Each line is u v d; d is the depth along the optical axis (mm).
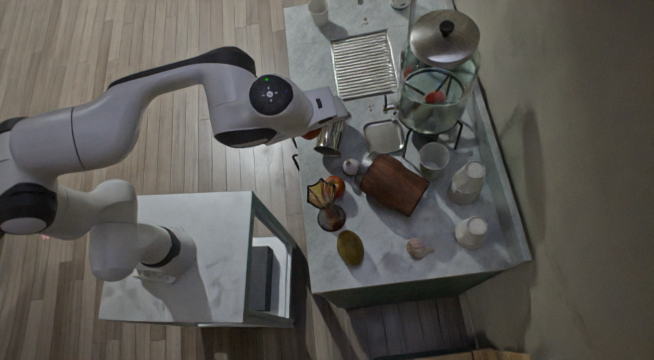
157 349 2004
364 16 1433
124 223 974
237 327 1990
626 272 628
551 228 876
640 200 572
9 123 697
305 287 2014
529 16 821
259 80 660
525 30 851
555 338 921
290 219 2157
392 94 1299
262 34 2661
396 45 1367
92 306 2135
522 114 939
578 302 793
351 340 1894
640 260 592
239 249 1286
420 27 854
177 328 2029
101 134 636
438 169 1070
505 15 939
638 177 569
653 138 531
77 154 633
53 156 621
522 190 1006
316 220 1179
